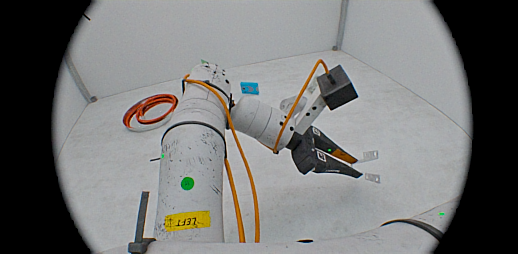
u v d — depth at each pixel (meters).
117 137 0.760
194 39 1.039
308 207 0.487
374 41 1.020
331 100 0.274
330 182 0.538
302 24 1.167
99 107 0.976
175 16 0.934
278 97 0.902
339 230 0.435
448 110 0.701
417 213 0.437
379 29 0.960
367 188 0.512
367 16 1.011
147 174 0.603
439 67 0.696
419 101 0.806
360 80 0.978
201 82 0.248
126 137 0.756
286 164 0.599
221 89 0.274
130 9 0.840
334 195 0.507
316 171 0.350
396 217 0.439
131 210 0.504
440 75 0.702
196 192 0.157
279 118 0.329
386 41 0.940
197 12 0.956
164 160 0.171
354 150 0.621
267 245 0.079
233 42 1.117
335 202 0.491
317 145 0.406
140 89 1.089
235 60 1.191
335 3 1.134
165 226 0.141
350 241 0.083
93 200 0.528
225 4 0.973
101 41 0.877
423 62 0.768
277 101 0.876
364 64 1.130
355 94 0.263
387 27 0.905
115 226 0.466
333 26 1.234
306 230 0.443
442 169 0.524
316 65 0.254
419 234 0.081
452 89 0.660
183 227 0.140
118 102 0.995
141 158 0.659
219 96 0.248
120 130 0.796
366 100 0.835
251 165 0.605
